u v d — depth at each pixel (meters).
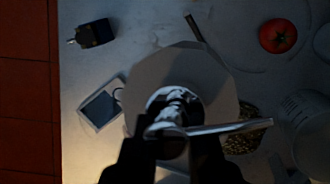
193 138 0.127
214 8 0.514
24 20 1.448
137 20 0.534
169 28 0.532
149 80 0.186
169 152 0.126
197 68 0.180
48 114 1.580
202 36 0.529
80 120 0.603
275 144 0.572
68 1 0.538
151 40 0.541
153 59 0.183
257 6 0.505
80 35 0.462
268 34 0.474
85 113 0.582
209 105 0.184
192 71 0.181
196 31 0.521
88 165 0.631
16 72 1.531
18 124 1.617
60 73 0.579
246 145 0.537
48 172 1.684
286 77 0.534
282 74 0.533
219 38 0.527
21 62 1.512
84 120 0.602
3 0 1.431
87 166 0.632
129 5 0.528
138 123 0.142
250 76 0.540
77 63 0.569
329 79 0.527
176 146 0.125
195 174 0.121
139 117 0.147
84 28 0.458
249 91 0.548
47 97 1.552
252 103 0.554
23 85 1.547
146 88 0.187
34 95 1.557
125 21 0.537
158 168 0.597
